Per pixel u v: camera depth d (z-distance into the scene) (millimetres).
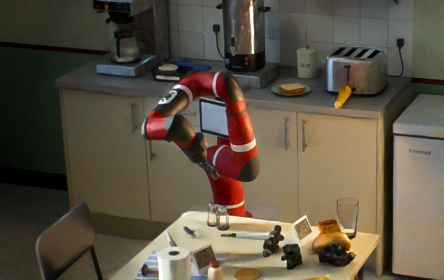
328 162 5829
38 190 7113
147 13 6310
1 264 6126
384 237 5955
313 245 4484
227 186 5098
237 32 5968
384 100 5781
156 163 6152
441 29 6031
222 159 4938
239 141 4815
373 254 5992
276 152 5904
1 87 7021
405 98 6083
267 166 5947
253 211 5299
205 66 6329
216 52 6478
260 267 4378
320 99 5801
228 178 5089
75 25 6717
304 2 6215
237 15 5937
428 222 5753
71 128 6251
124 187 6266
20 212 6788
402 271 5887
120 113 6123
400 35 6102
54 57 6833
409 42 6101
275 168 5936
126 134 6153
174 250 3983
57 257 4594
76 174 6338
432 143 5610
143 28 6348
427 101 5961
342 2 6147
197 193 6132
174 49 6555
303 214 5971
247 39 5980
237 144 4824
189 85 4705
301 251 4511
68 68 6827
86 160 6287
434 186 5679
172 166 6127
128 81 6115
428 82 6147
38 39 6827
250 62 6025
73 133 6257
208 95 4751
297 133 5839
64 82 6123
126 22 6165
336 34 6216
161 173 6163
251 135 4832
